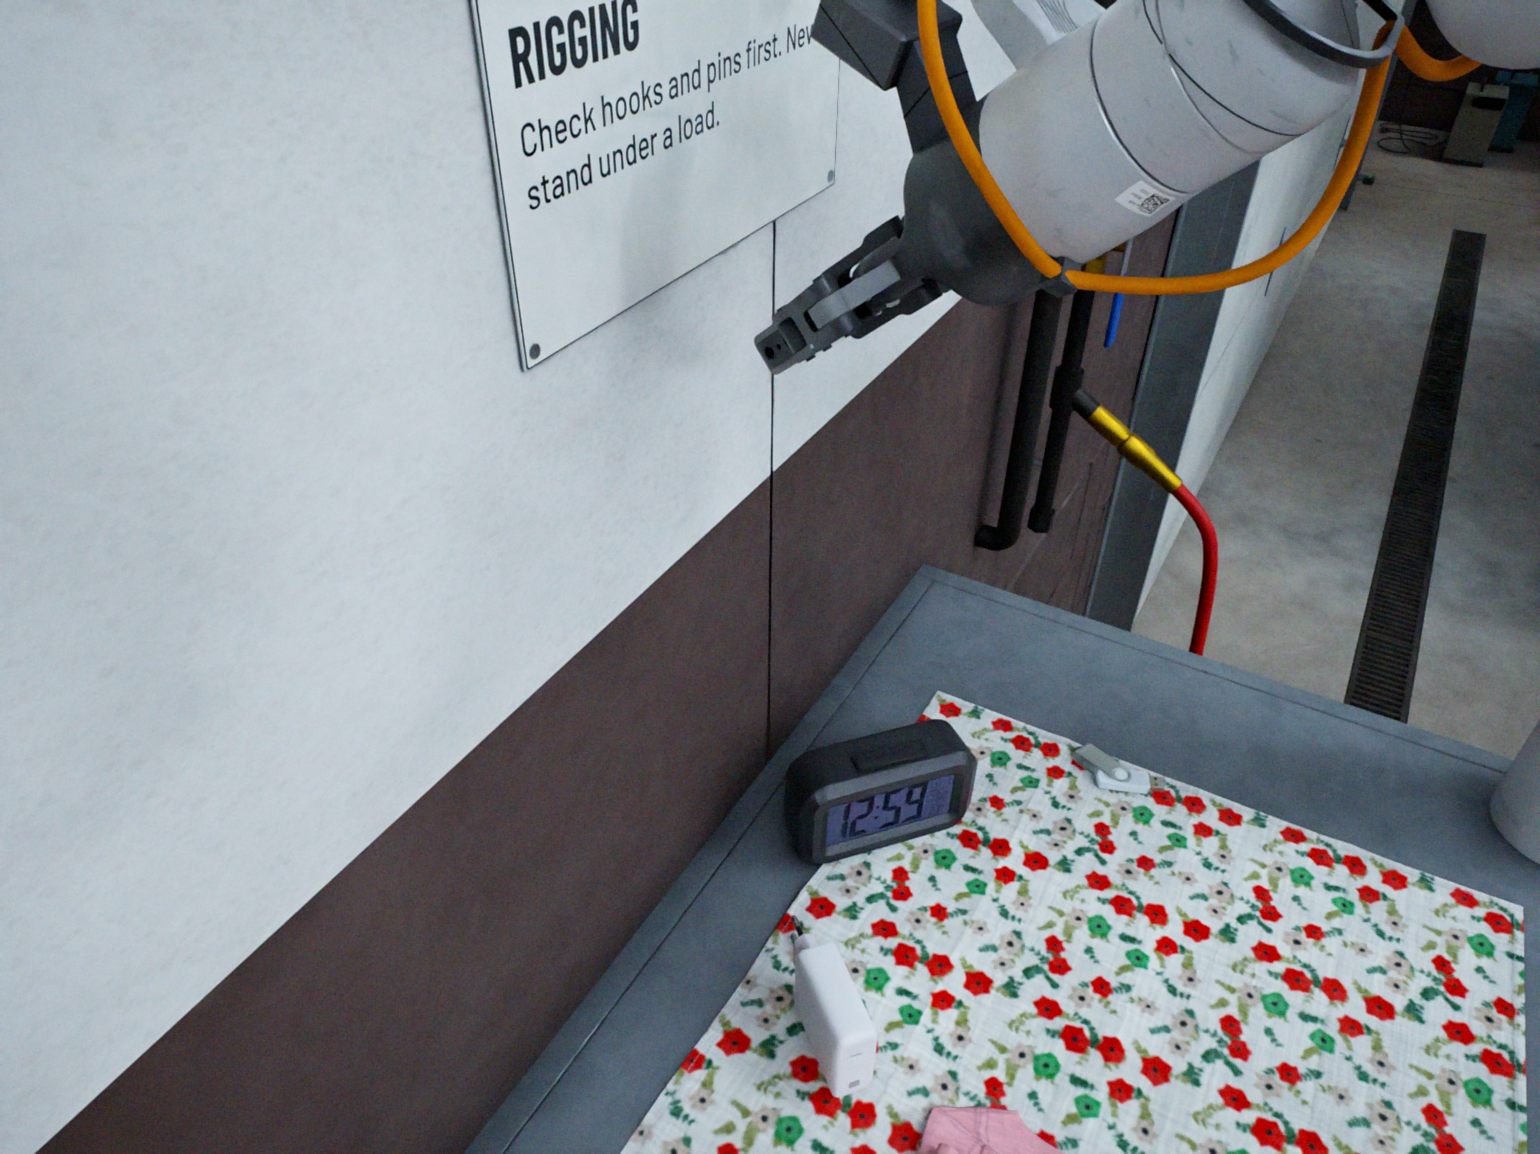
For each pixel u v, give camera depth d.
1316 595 2.762
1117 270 1.445
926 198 0.424
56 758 0.327
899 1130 0.638
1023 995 0.706
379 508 0.410
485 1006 0.597
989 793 0.842
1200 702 0.924
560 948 0.654
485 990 0.592
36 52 0.264
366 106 0.350
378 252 0.372
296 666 0.399
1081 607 2.132
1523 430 3.427
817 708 0.916
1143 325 1.755
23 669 0.309
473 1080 0.611
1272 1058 0.674
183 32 0.292
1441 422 3.467
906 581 1.044
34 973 0.343
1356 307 4.159
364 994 0.497
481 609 0.484
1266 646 2.606
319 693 0.413
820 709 0.915
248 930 0.420
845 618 0.922
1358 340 3.931
